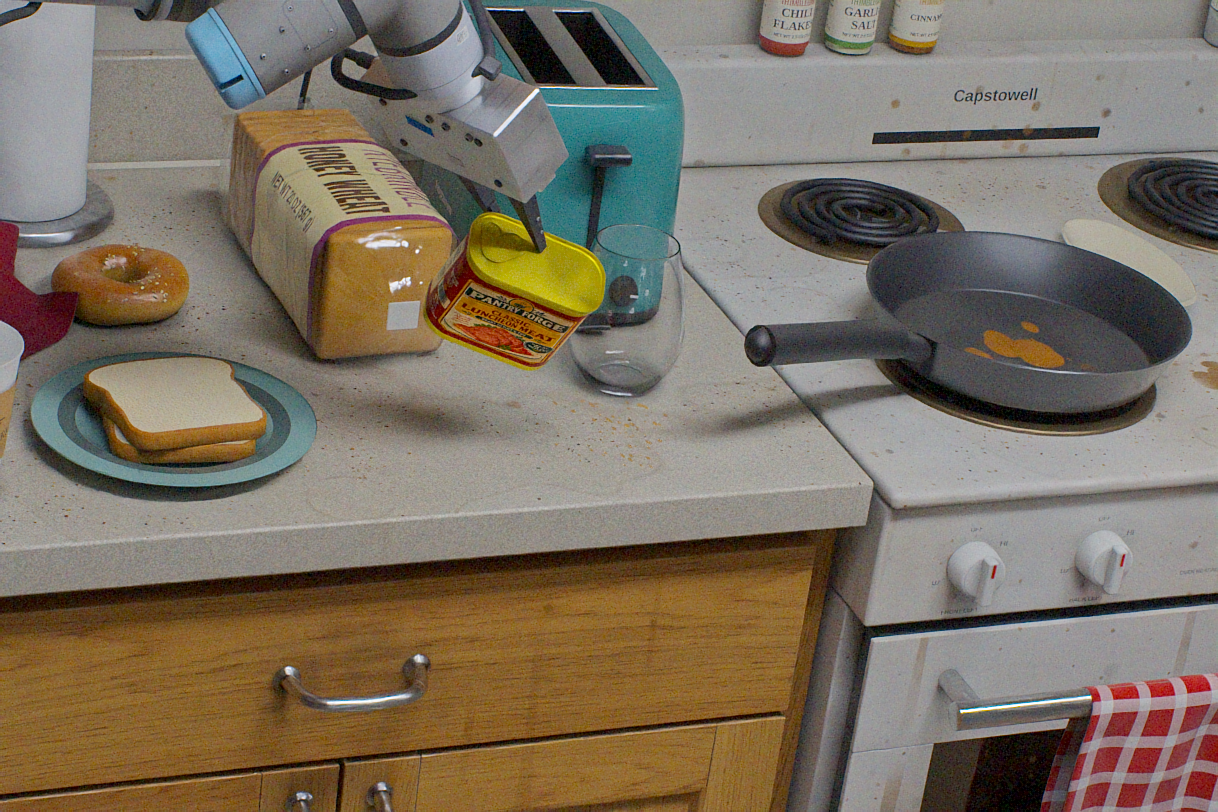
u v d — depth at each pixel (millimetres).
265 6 1807
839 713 2279
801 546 2194
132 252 2274
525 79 2270
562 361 2275
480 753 2175
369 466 2085
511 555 2126
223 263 2357
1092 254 2437
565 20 2426
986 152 2765
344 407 2161
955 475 2186
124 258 2271
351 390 2187
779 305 2418
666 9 2646
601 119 2251
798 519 2151
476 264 1990
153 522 1979
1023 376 2230
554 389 2230
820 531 2218
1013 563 2228
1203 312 2514
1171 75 2800
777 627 2220
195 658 2045
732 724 2249
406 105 1931
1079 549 2241
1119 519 2246
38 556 1936
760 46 2661
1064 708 2217
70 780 2055
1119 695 2235
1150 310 2391
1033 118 2766
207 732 2078
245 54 1803
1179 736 2268
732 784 2278
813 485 2144
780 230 2549
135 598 2012
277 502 2024
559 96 2250
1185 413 2331
